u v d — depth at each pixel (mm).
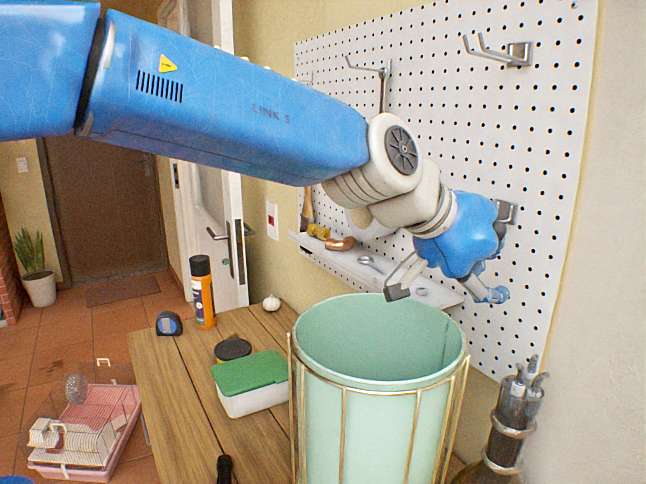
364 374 623
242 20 1269
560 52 407
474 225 393
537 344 506
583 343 466
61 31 172
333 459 450
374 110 731
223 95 233
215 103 228
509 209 508
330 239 823
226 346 999
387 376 614
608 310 431
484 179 543
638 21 342
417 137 646
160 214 3703
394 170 319
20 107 172
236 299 1388
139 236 3784
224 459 682
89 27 179
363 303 581
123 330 2807
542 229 475
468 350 623
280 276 1349
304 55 917
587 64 383
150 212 3766
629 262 401
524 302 516
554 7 399
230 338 1031
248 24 1231
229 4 1060
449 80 562
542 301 490
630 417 418
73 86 183
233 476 678
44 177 3146
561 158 435
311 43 880
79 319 2960
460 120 560
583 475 480
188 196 2977
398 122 334
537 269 491
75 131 223
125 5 3030
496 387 607
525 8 430
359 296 577
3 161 2971
